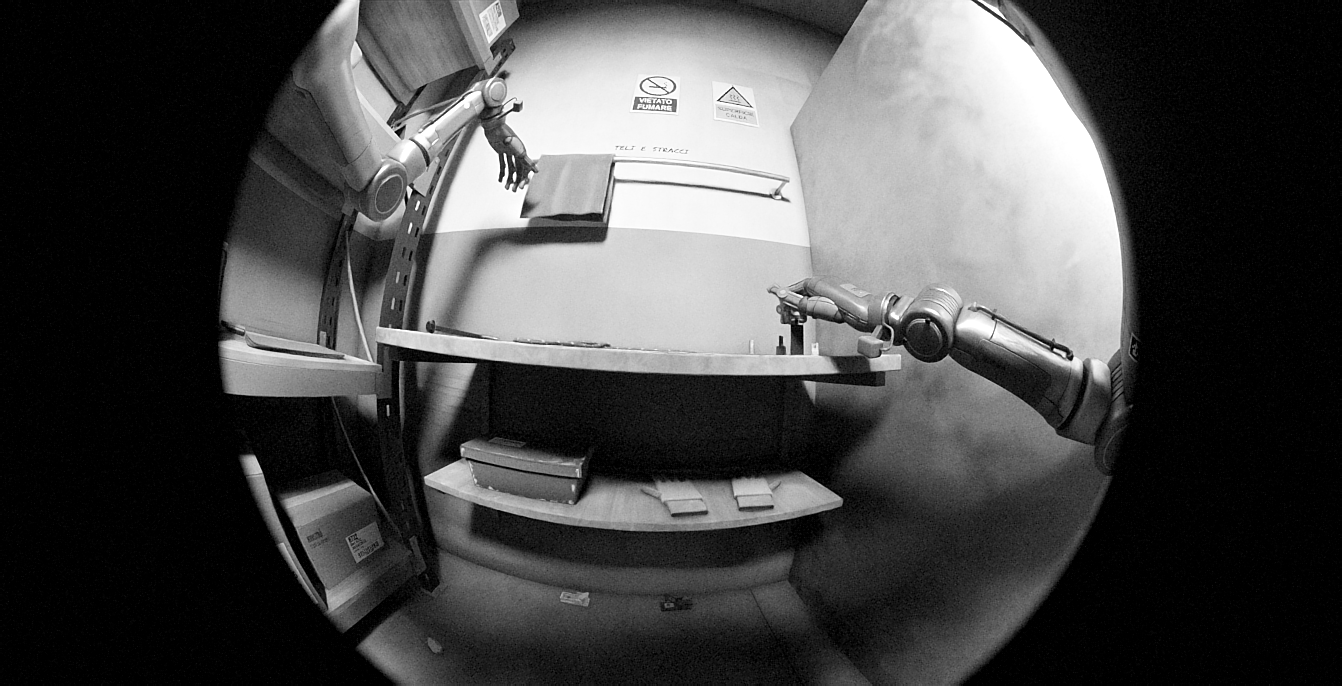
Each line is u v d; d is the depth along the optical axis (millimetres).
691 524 470
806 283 397
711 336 857
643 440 789
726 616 581
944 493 301
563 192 742
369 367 418
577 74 979
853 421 645
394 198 277
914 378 457
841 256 753
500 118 445
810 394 863
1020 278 208
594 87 971
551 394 780
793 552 768
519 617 442
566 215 793
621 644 435
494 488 472
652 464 780
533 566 664
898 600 267
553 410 773
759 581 737
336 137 100
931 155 369
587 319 825
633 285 855
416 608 240
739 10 1255
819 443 789
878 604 313
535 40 1017
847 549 516
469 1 328
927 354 235
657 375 823
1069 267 101
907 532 352
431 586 370
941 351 218
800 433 840
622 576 699
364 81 316
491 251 821
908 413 458
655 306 853
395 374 520
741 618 563
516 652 287
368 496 336
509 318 797
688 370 378
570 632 445
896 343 282
